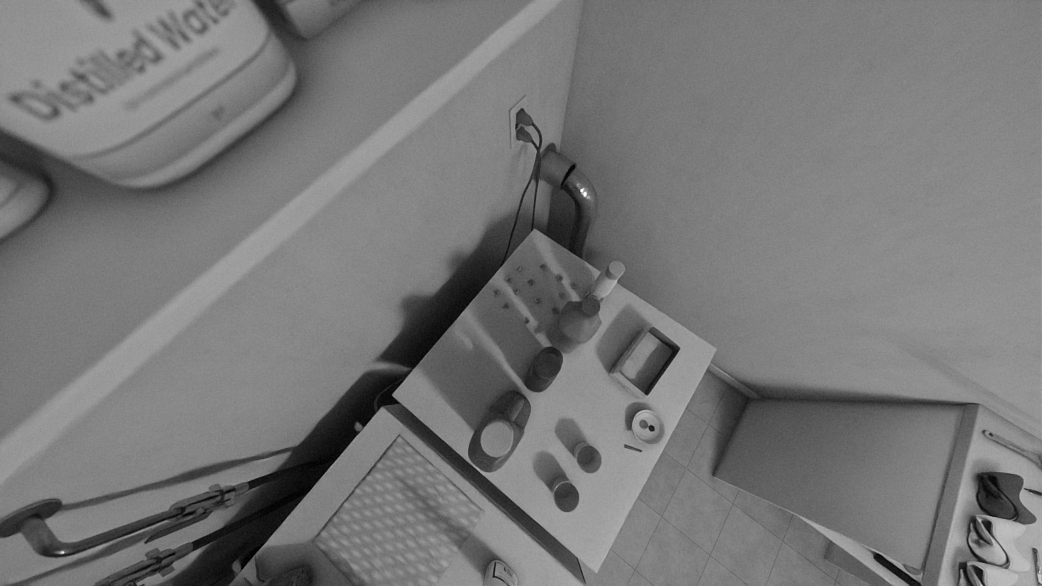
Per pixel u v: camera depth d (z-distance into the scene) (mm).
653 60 680
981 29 408
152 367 382
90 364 144
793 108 595
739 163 741
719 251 1003
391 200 553
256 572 616
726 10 545
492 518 670
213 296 170
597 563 648
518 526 670
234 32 159
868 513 920
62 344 147
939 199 568
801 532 1508
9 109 123
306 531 655
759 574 1450
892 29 452
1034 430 814
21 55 115
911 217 615
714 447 1624
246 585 565
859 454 1043
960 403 891
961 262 623
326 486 683
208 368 449
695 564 1457
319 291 540
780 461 1289
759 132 663
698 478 1575
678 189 911
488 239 1047
